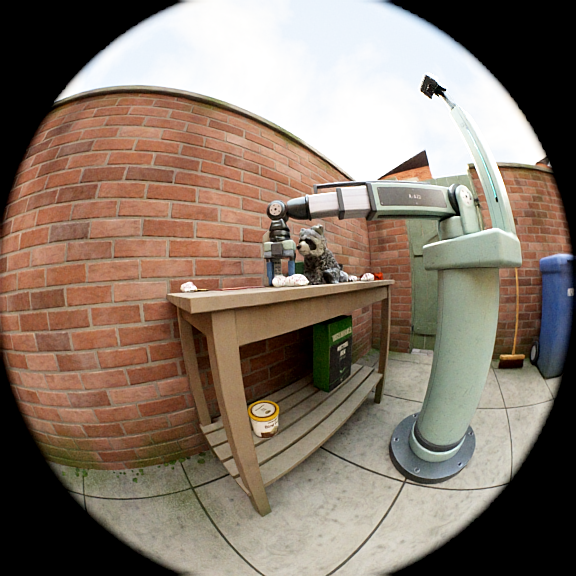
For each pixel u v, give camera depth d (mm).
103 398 352
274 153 939
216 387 294
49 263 223
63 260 277
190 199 632
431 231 1301
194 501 306
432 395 447
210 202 695
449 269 415
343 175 1523
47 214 179
